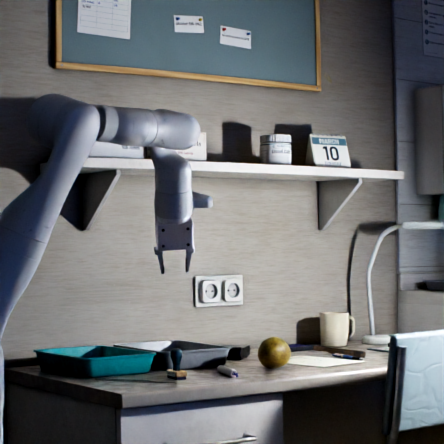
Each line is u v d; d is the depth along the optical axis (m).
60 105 1.741
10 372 2.478
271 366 2.425
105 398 2.107
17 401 2.466
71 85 2.597
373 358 2.631
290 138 2.796
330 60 3.055
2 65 2.492
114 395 2.076
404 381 2.336
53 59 2.566
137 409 2.095
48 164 1.736
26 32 2.522
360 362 2.529
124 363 2.338
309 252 3.038
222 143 2.855
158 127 1.948
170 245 2.120
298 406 2.956
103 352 2.566
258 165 2.658
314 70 3.009
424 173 3.220
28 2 2.520
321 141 2.879
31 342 2.569
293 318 3.015
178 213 2.082
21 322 2.552
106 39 2.633
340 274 3.106
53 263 2.593
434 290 3.186
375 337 2.988
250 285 2.926
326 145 2.883
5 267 1.747
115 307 2.694
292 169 2.719
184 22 2.756
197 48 2.785
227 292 2.856
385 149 3.188
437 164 3.173
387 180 3.197
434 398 2.412
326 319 2.938
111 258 2.682
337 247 3.096
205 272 2.842
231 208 2.880
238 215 2.894
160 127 1.952
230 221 2.880
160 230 2.102
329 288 3.085
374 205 3.171
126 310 2.713
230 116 2.866
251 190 2.915
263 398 2.267
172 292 2.787
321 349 2.711
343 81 3.086
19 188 2.533
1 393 1.835
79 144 1.749
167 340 2.695
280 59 2.940
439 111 3.153
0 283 1.750
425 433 3.017
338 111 3.079
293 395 2.944
